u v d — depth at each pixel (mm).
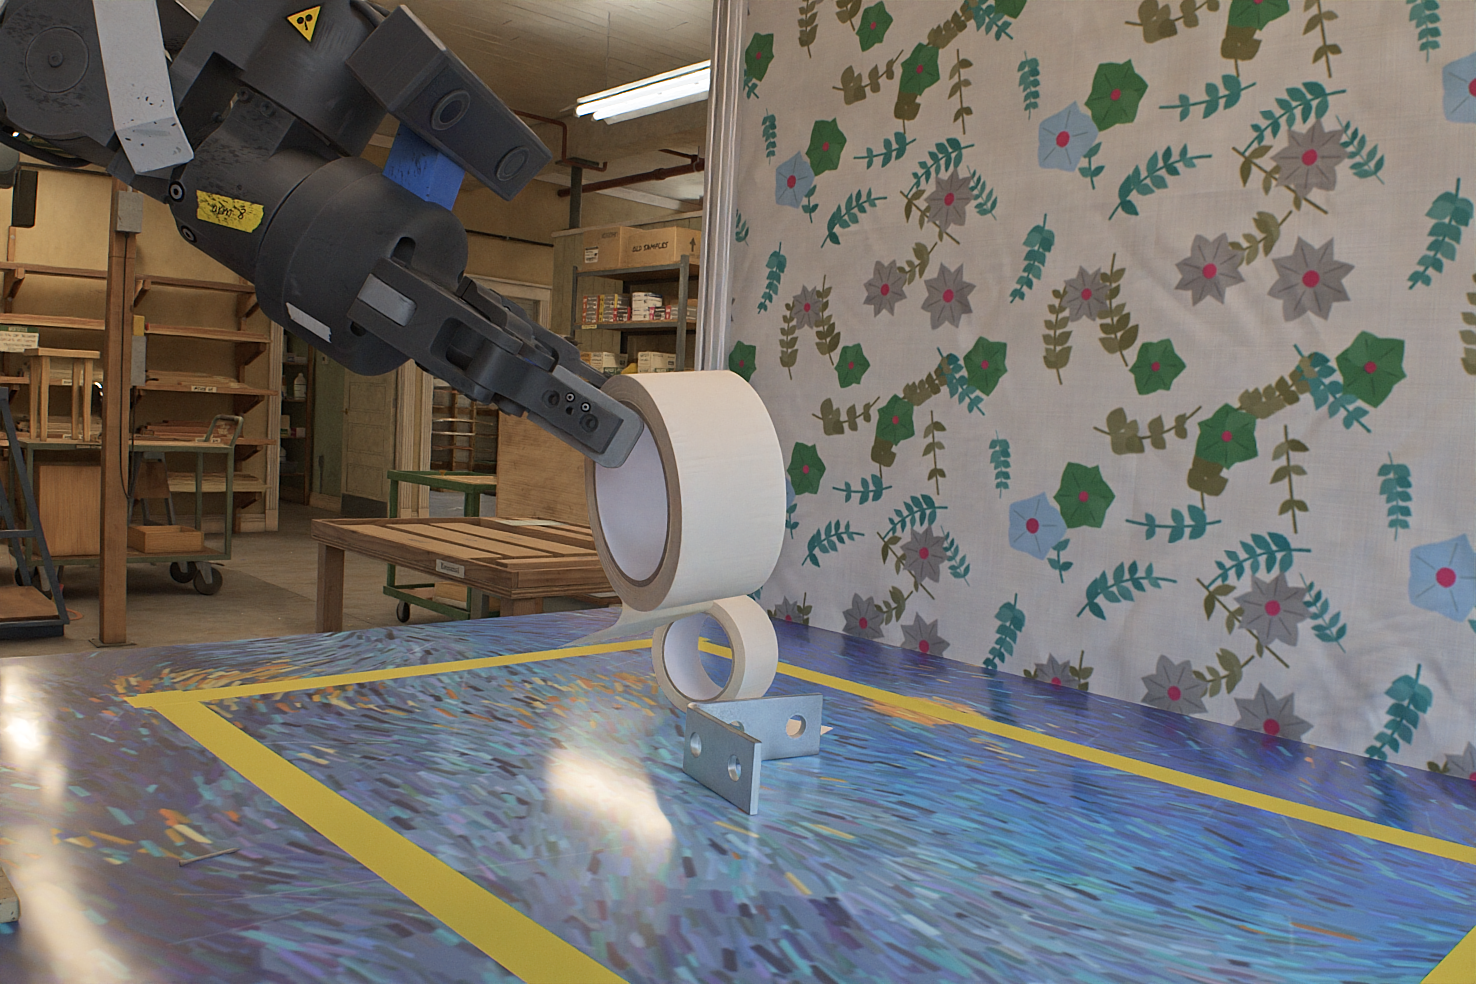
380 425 9994
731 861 586
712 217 1347
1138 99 993
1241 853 643
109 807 602
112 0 425
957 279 1131
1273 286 912
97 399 5856
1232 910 562
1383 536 855
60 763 664
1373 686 860
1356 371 867
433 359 391
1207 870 614
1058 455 1052
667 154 9497
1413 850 658
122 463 4778
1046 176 1059
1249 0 920
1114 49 1008
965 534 1126
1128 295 1001
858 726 863
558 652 1060
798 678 1011
